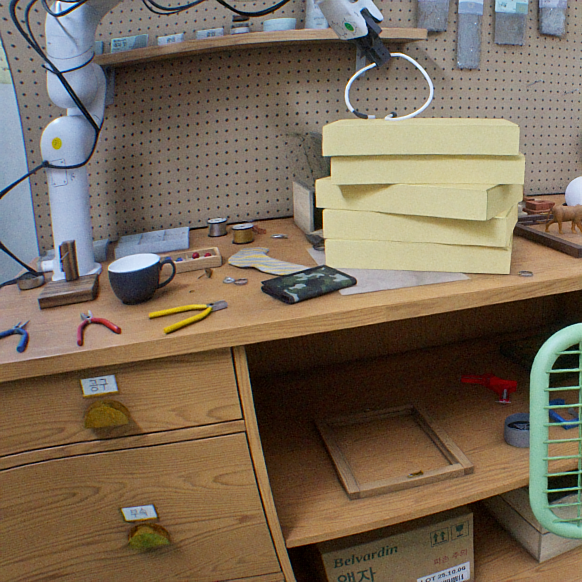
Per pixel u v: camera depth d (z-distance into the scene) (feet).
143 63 3.563
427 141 3.127
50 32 2.448
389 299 2.923
